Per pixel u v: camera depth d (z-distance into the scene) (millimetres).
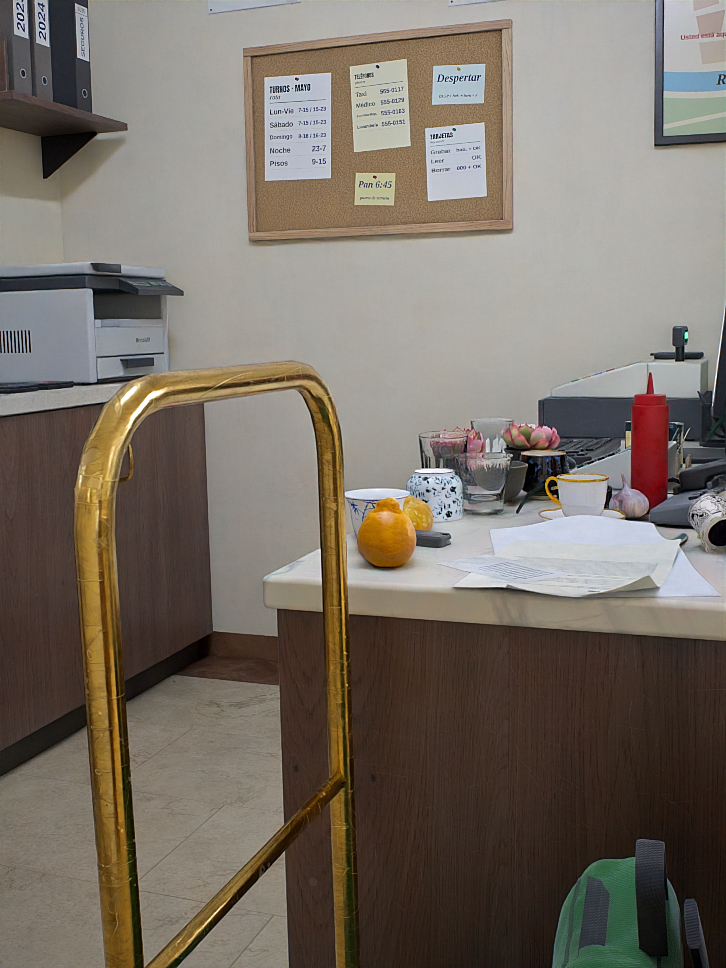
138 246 3511
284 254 3348
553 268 3084
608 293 3043
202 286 3455
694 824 1194
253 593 3543
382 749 1307
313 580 1288
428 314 3224
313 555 1417
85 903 2059
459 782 1280
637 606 1162
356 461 3362
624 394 2680
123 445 773
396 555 1319
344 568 1183
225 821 2400
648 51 2920
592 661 1207
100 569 757
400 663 1284
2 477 2547
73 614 2828
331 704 1201
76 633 2842
